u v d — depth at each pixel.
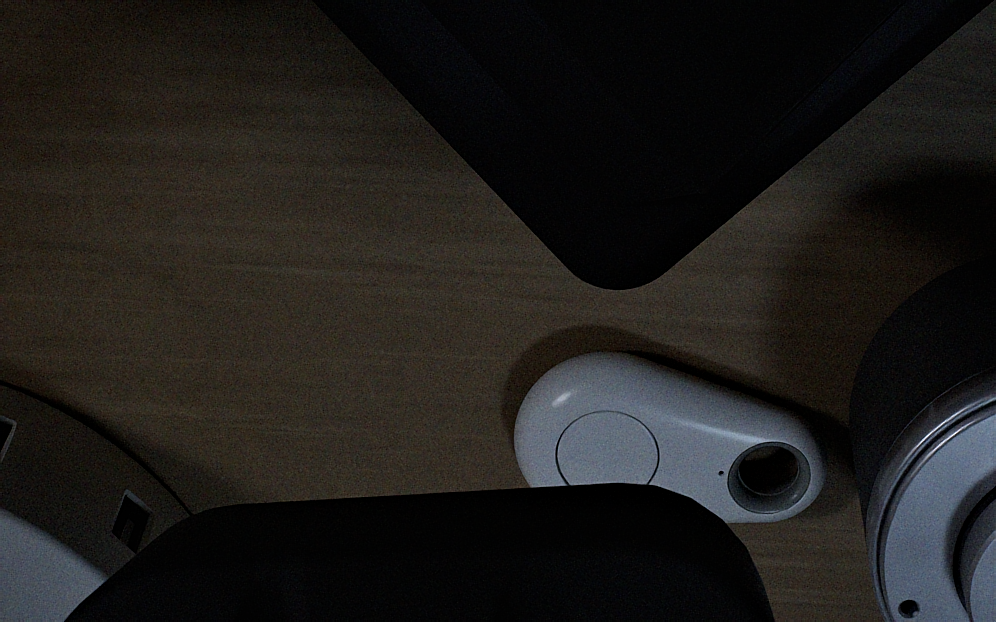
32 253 0.401
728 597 0.147
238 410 0.411
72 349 0.408
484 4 0.291
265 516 0.167
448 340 0.403
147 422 0.413
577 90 0.293
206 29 0.381
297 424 0.412
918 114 0.381
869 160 0.384
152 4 0.380
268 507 0.172
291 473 0.416
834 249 0.392
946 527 0.359
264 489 0.418
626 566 0.148
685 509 0.165
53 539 0.381
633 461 0.397
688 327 0.399
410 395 0.408
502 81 0.303
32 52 0.385
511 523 0.158
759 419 0.395
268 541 0.156
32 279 0.403
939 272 0.392
